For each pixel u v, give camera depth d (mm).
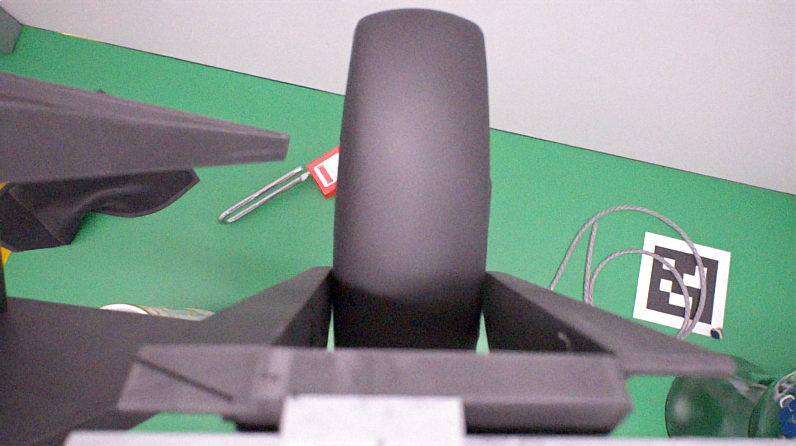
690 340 490
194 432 458
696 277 503
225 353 70
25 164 82
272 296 109
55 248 487
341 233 144
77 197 492
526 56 386
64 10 480
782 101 370
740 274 505
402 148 136
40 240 485
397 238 140
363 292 144
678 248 508
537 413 65
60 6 474
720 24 308
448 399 62
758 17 295
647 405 477
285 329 83
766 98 371
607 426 69
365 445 57
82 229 491
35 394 119
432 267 142
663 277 501
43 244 484
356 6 371
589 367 66
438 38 136
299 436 58
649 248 507
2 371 122
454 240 142
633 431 472
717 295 500
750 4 287
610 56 363
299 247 495
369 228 140
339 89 517
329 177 490
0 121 77
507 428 69
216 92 524
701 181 523
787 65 331
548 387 64
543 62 389
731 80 359
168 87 524
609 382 65
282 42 448
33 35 530
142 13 452
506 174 517
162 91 523
